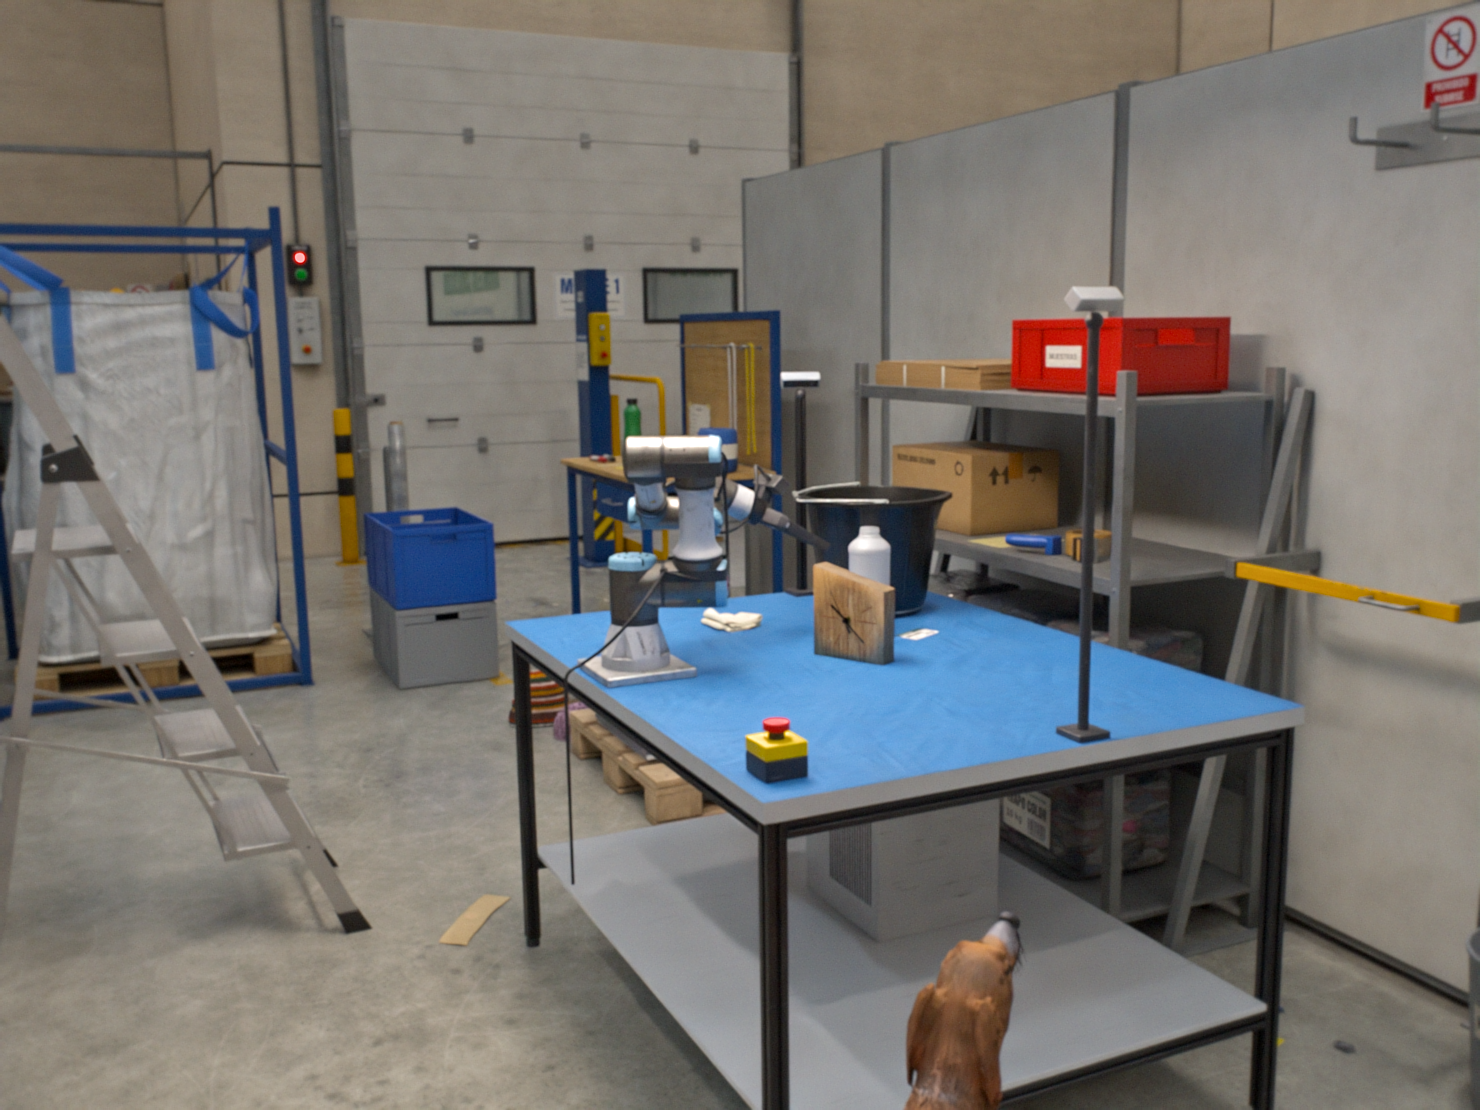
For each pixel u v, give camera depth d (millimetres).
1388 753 2828
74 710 5104
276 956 3060
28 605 2784
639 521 2595
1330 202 2847
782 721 1930
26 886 3469
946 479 3547
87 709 5116
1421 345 2677
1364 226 2775
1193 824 2982
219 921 3247
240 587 5387
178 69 11129
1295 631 3028
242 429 5363
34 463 5072
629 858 3014
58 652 5155
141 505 5136
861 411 3762
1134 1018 2290
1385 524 2788
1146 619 3473
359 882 3467
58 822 3925
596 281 7887
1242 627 2953
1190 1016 2295
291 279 8150
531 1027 2733
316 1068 2590
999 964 1688
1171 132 3251
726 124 9154
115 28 12234
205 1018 2785
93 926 3228
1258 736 2230
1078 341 2996
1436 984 2788
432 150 8362
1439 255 2625
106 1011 2820
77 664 5226
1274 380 2934
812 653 2664
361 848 3696
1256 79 3000
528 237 8692
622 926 2670
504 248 8637
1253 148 3024
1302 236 2921
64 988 2922
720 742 2097
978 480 3460
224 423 5287
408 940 3132
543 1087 2515
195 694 5253
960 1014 1646
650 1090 2500
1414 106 2648
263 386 6200
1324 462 2917
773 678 2477
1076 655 2621
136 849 3710
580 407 8139
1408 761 2784
